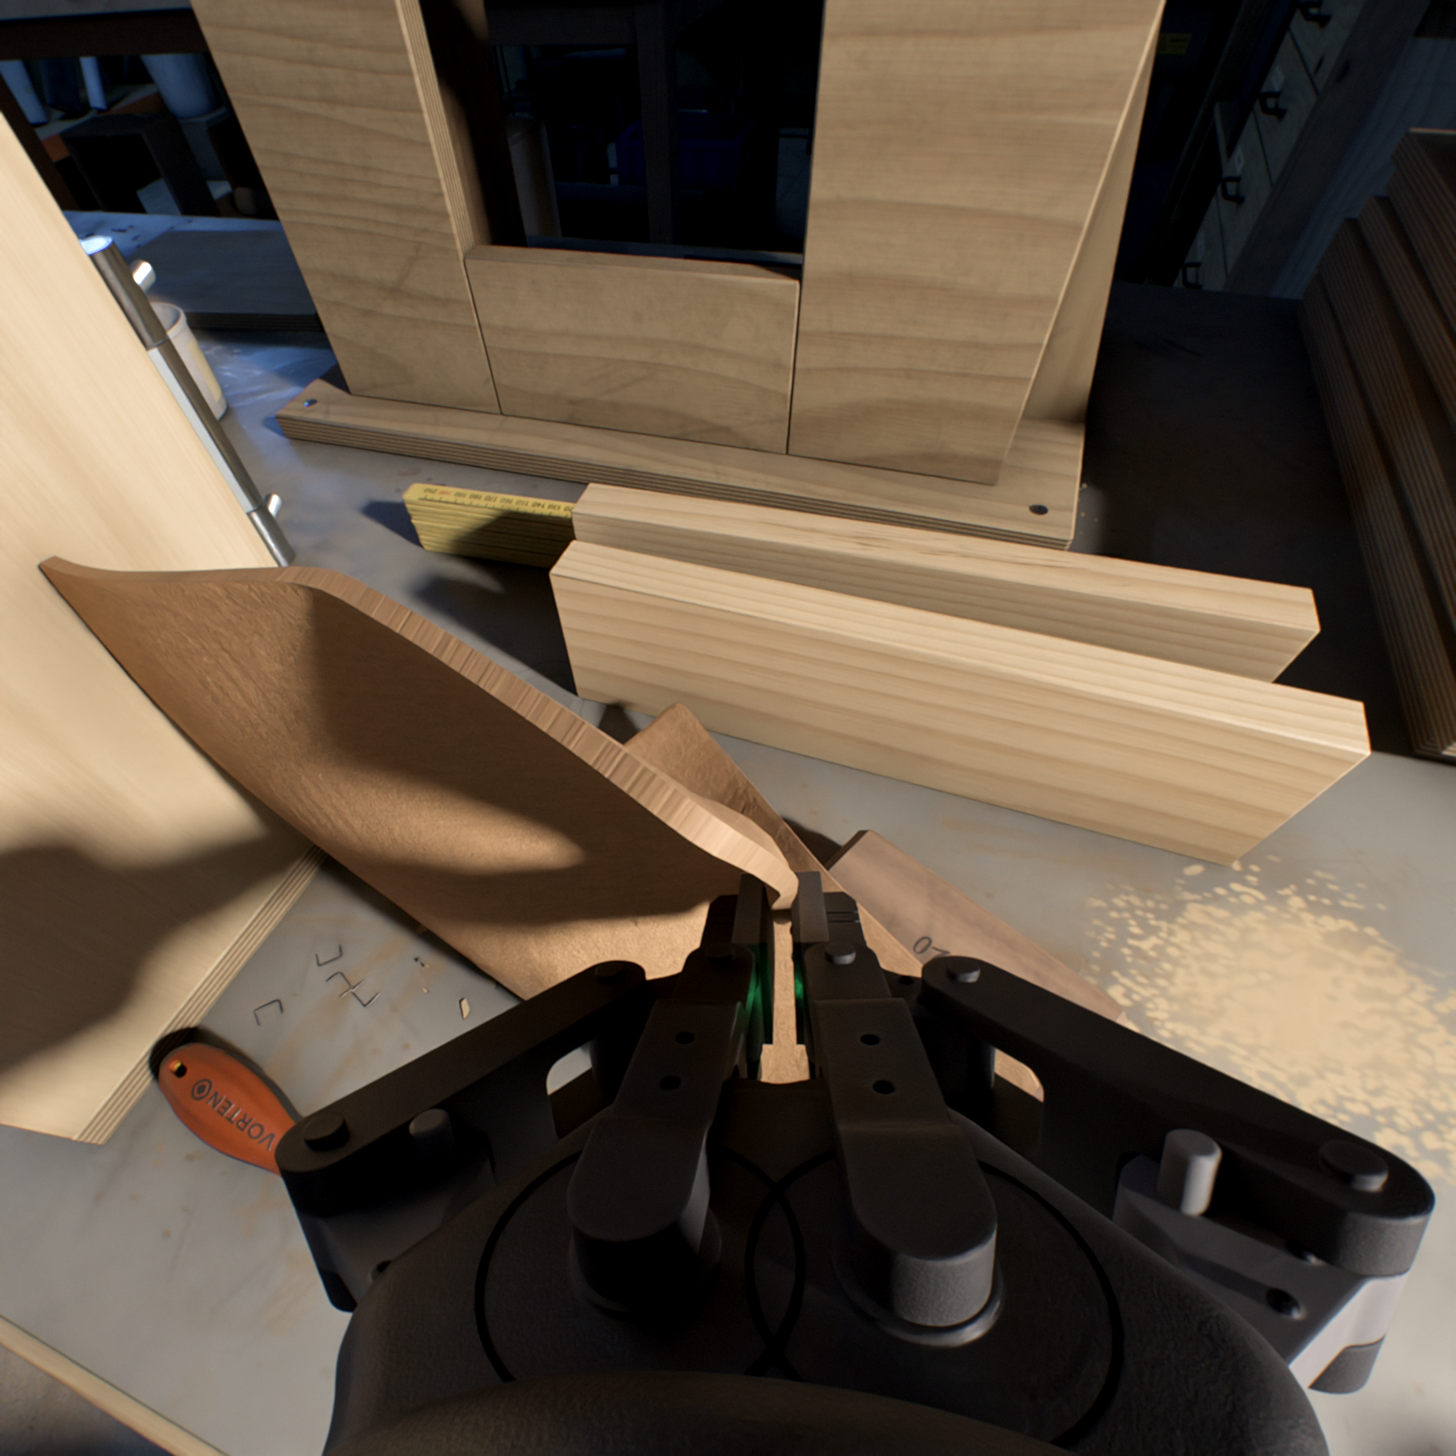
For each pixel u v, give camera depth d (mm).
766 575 308
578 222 2216
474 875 193
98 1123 248
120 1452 843
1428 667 305
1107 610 270
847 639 262
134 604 150
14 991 207
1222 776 249
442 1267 69
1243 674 274
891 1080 79
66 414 172
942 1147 66
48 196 155
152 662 173
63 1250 236
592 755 88
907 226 317
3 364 158
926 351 355
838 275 342
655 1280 62
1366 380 407
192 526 210
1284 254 1212
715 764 293
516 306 409
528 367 438
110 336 175
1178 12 2592
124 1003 242
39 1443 851
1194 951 266
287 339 601
